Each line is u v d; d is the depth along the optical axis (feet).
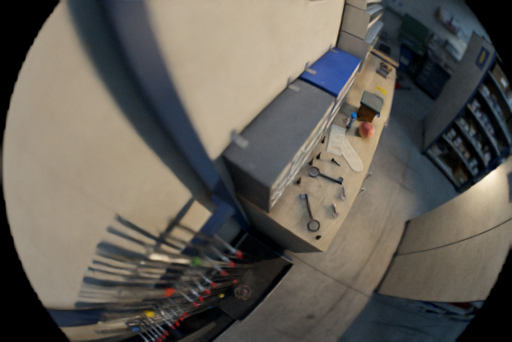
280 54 1.406
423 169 5.489
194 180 1.439
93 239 0.658
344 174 2.409
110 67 0.422
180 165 1.186
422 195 5.019
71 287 0.417
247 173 1.502
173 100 0.675
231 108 1.332
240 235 4.448
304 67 1.991
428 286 1.805
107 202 0.716
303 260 4.470
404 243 3.997
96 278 0.704
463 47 3.254
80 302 0.475
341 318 3.514
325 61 2.167
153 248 0.768
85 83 0.352
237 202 2.728
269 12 0.932
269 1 0.845
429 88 7.179
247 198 2.301
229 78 1.106
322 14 1.474
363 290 3.867
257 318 3.711
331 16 1.672
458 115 3.166
